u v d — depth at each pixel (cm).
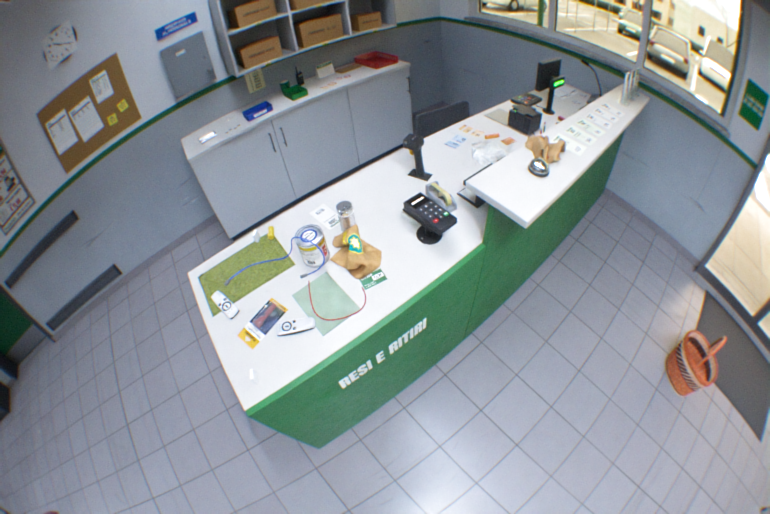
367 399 135.9
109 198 195.2
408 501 127.3
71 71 118.7
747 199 113.7
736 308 144.4
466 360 178.1
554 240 194.4
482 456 139.1
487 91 313.3
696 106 136.2
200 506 121.0
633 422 128.6
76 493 98.4
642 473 104.0
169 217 245.9
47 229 158.3
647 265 199.8
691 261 190.6
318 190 291.6
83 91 134.8
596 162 172.7
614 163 231.0
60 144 139.6
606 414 137.9
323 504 128.2
